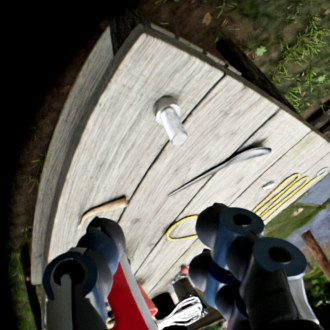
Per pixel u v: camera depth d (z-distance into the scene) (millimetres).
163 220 494
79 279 71
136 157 304
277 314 86
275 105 393
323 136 619
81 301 67
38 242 743
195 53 234
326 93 1635
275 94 773
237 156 459
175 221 532
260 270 100
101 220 100
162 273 733
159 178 378
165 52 195
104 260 90
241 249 108
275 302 89
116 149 265
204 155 403
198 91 275
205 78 263
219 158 436
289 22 922
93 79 455
